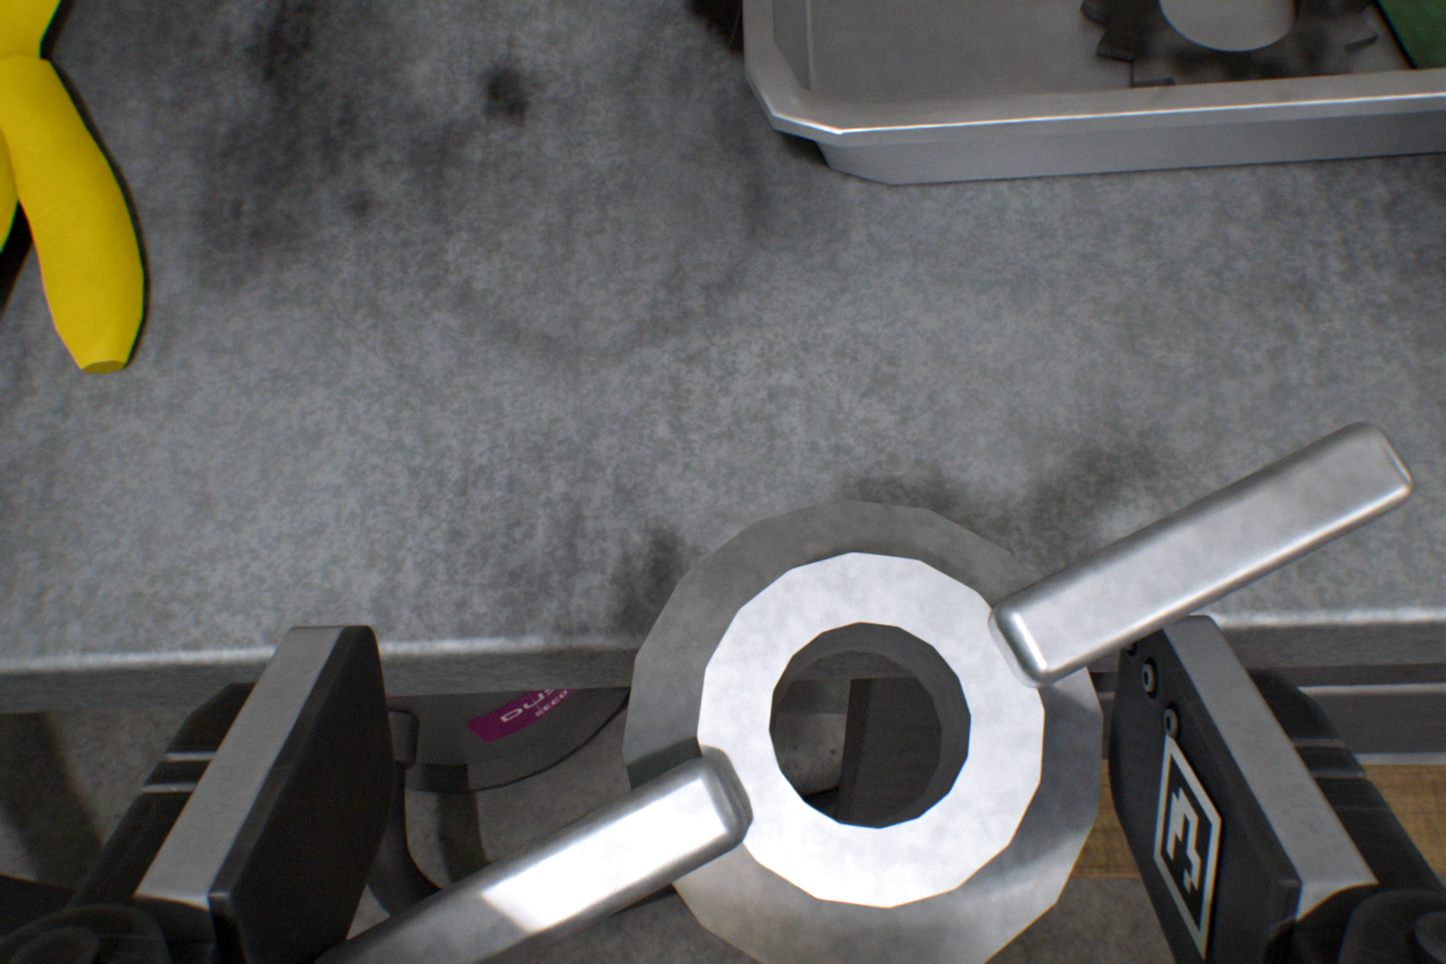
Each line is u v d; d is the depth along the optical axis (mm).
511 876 106
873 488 288
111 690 295
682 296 311
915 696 440
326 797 111
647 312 310
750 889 124
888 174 312
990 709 113
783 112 281
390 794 130
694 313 309
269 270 320
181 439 302
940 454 291
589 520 289
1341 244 307
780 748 1147
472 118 335
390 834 883
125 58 349
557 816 1134
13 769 1177
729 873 125
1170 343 299
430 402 303
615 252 317
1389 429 288
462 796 1145
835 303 308
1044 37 334
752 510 288
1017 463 289
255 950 95
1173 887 111
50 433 304
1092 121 278
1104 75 329
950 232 314
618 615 280
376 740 126
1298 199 313
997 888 124
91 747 1181
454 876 1119
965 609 115
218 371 309
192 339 313
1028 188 318
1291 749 103
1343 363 295
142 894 91
